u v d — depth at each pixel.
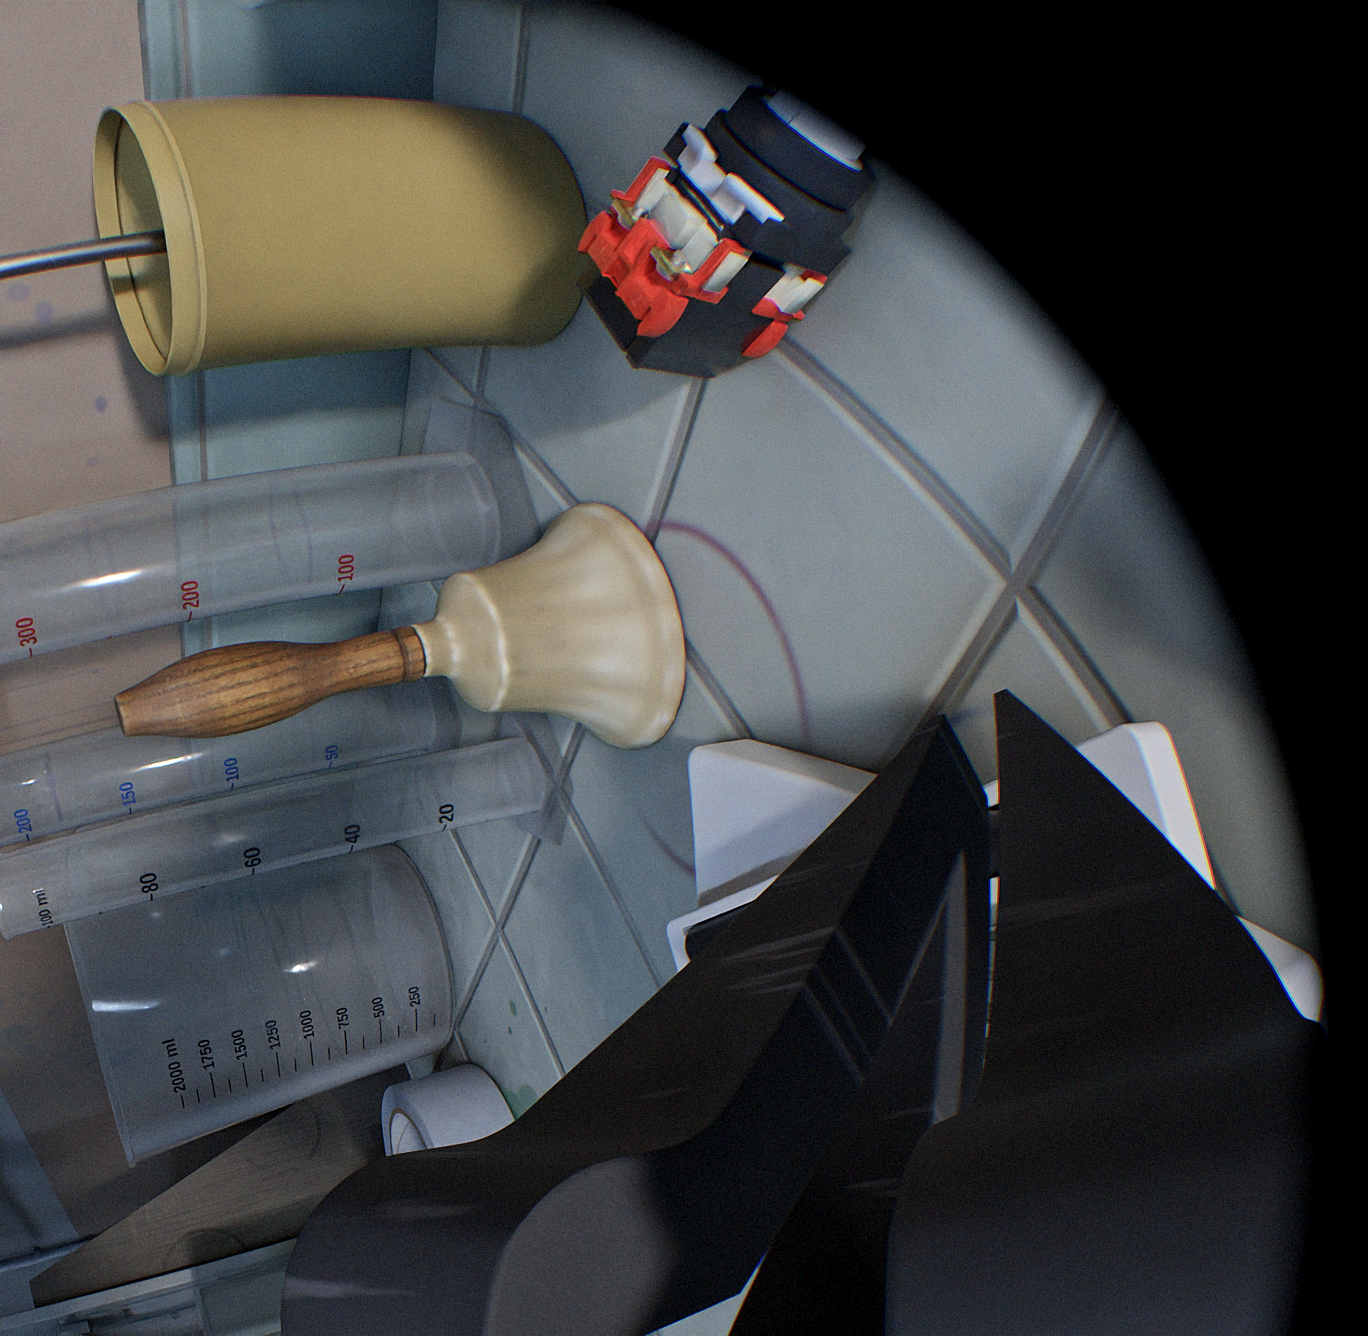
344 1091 0.964
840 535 0.179
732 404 0.193
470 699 0.298
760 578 0.215
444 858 0.516
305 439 0.384
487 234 0.204
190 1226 0.922
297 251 0.204
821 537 0.186
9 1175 1.134
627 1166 0.051
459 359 0.313
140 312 0.274
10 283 0.295
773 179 0.110
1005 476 0.121
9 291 0.299
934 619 0.161
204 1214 0.926
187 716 0.279
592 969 0.388
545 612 0.268
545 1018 0.446
